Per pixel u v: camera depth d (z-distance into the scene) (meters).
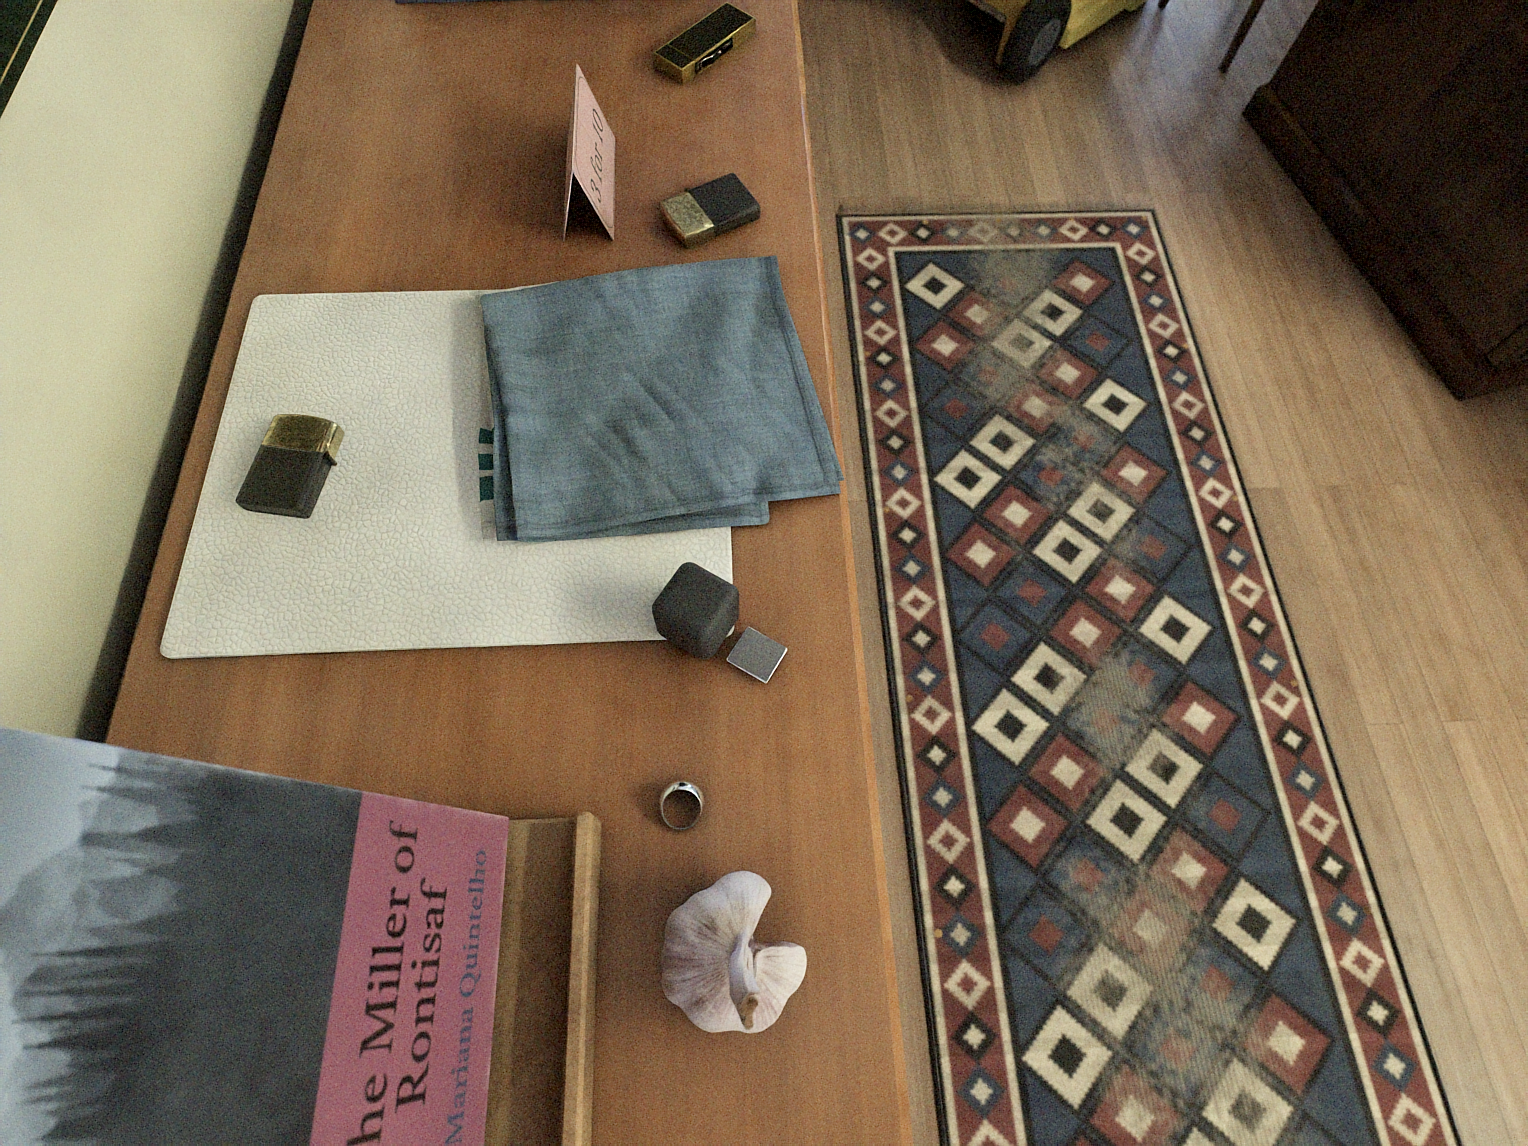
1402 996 1.202
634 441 0.445
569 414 0.452
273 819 0.252
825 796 0.382
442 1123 0.291
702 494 0.433
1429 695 1.398
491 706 0.396
